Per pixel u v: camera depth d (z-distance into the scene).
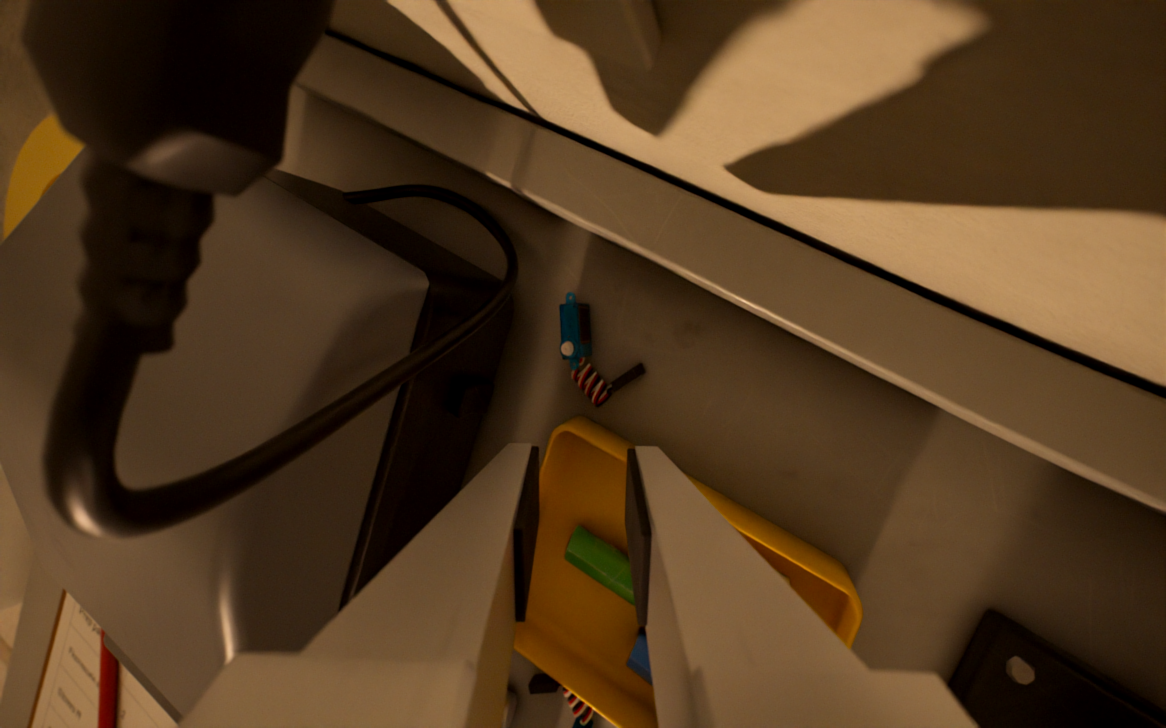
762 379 0.200
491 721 0.069
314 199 0.191
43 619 0.377
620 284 0.218
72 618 0.359
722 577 0.074
